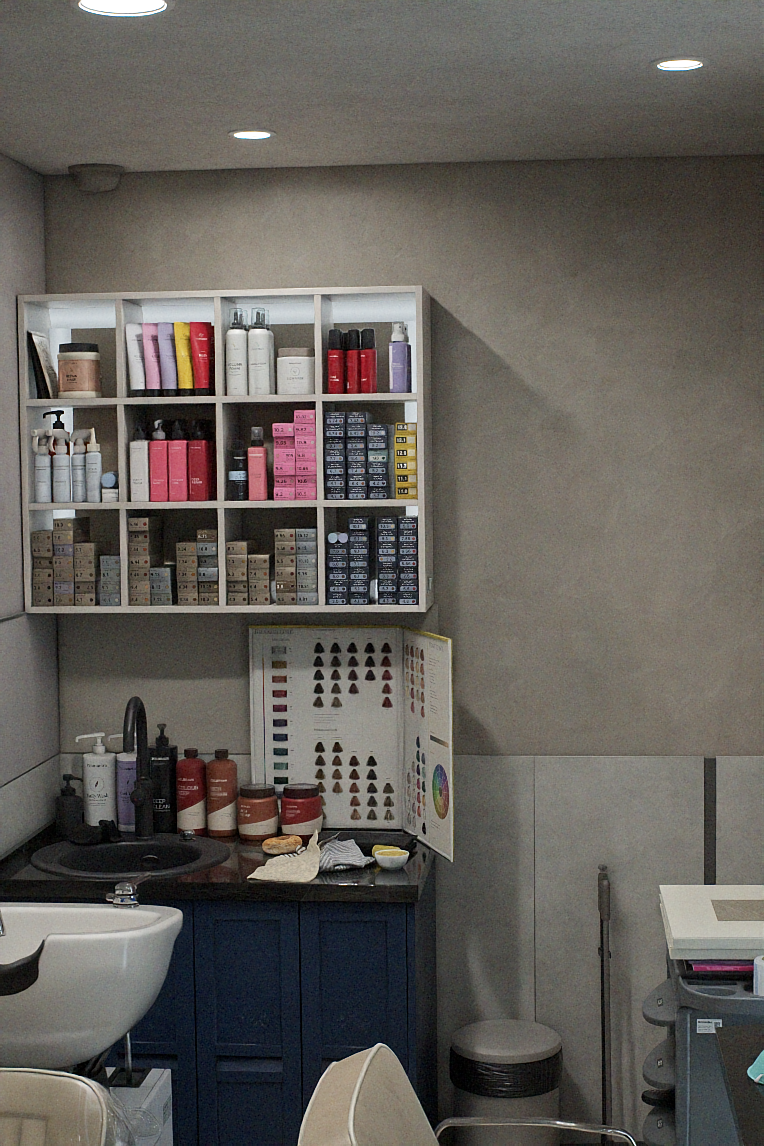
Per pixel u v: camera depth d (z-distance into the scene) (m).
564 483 4.573
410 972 4.053
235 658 4.678
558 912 4.636
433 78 3.533
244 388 4.394
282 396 4.366
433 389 4.591
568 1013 4.651
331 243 4.592
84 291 4.665
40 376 4.461
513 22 3.081
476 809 4.640
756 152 4.437
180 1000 4.111
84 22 3.038
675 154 4.458
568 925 4.635
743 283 4.495
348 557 4.386
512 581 4.602
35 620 4.535
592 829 4.613
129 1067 3.677
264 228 4.607
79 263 4.661
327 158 4.464
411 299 4.508
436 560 4.618
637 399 4.541
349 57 3.338
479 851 4.646
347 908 4.058
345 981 4.076
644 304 4.523
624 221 4.515
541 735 4.621
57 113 3.832
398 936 4.050
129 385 4.468
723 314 4.505
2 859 4.192
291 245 4.603
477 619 4.618
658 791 4.590
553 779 4.615
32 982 3.251
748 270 4.492
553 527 4.583
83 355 4.427
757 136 4.212
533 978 4.654
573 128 4.091
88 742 4.732
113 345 4.640
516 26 3.110
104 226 4.648
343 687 4.615
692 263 4.505
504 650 4.616
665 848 4.597
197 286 4.634
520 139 4.227
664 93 3.701
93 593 4.461
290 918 4.072
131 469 4.424
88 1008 3.283
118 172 4.538
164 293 4.378
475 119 3.970
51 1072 3.058
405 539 4.365
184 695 4.698
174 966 4.113
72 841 4.465
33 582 4.466
